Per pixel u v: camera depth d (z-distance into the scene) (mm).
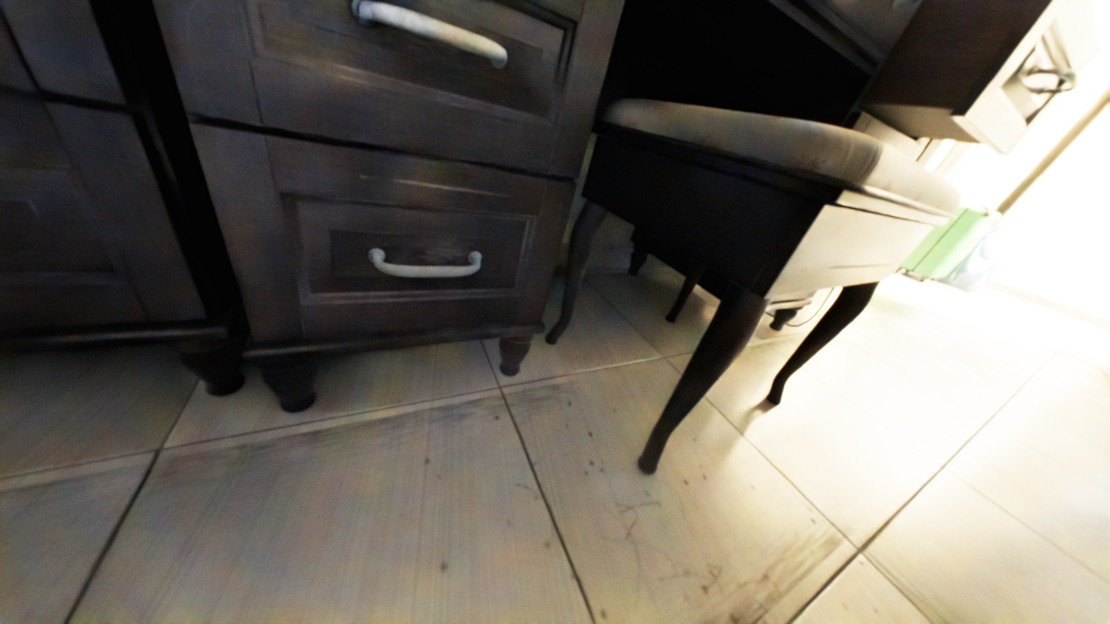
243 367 467
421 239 361
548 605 318
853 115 580
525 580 331
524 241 426
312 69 253
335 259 334
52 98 246
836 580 402
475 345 623
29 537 278
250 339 360
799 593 380
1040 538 535
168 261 315
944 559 461
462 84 303
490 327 479
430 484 389
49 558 271
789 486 508
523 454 451
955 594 421
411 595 302
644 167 421
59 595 255
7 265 277
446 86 300
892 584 416
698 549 396
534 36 306
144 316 331
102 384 401
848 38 477
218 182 263
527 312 488
